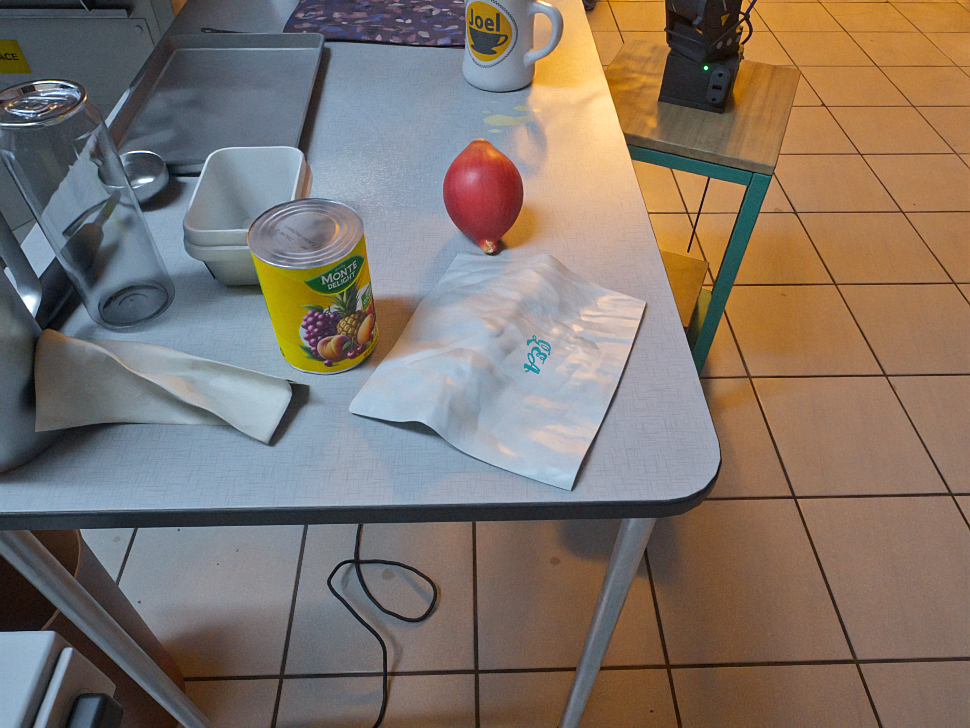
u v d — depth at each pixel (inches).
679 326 21.74
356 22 36.38
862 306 65.26
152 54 34.01
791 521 49.77
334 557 47.35
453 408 18.40
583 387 19.74
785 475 52.50
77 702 19.63
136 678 29.13
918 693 41.99
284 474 17.85
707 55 38.08
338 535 48.47
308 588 45.84
